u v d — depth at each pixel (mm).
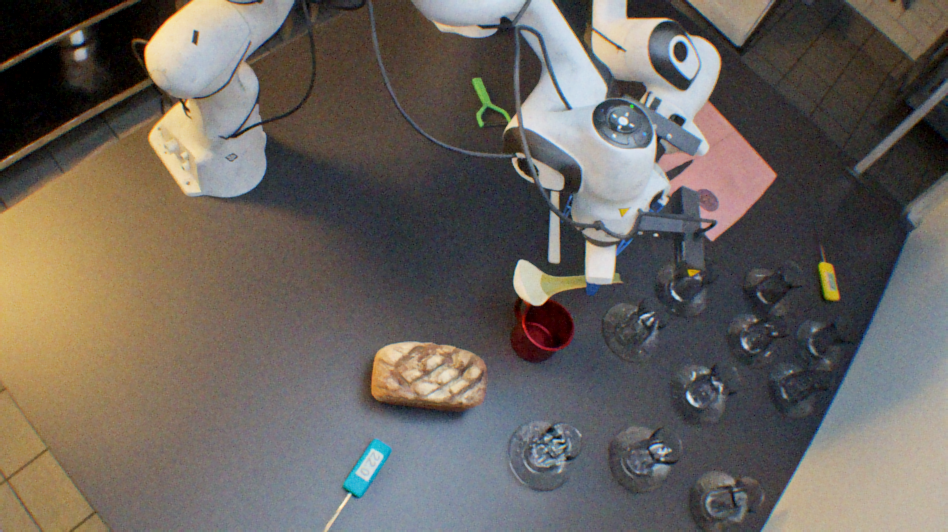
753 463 1133
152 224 1149
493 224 1281
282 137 1290
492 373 1133
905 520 729
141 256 1116
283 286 1140
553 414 1116
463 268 1222
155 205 1168
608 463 1089
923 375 966
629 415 1139
